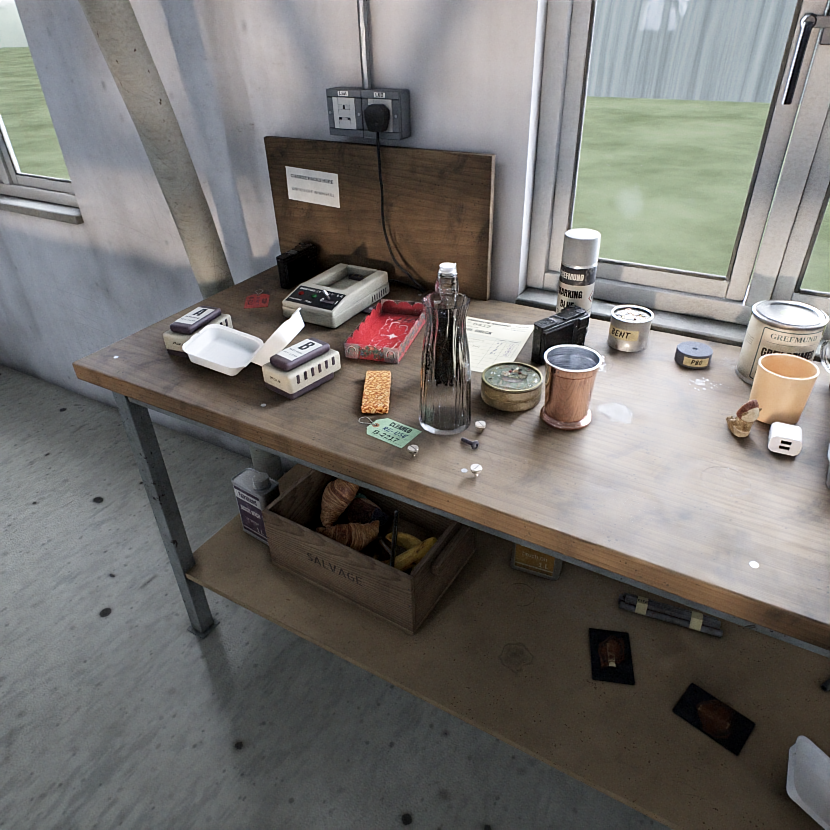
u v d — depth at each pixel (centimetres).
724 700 118.6
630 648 128.6
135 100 127.2
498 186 128.2
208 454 226.3
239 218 168.9
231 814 124.9
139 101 127.3
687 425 95.8
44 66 178.0
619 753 110.8
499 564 148.7
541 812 123.7
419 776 130.1
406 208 136.0
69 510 202.8
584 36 112.5
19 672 153.3
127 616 166.6
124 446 231.9
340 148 137.0
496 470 87.8
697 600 71.7
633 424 96.4
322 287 132.4
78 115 180.9
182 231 147.4
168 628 163.0
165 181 139.1
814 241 110.3
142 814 125.4
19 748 137.4
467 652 128.8
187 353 111.8
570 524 78.4
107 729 140.5
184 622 164.5
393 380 109.6
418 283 139.9
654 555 73.7
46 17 168.4
